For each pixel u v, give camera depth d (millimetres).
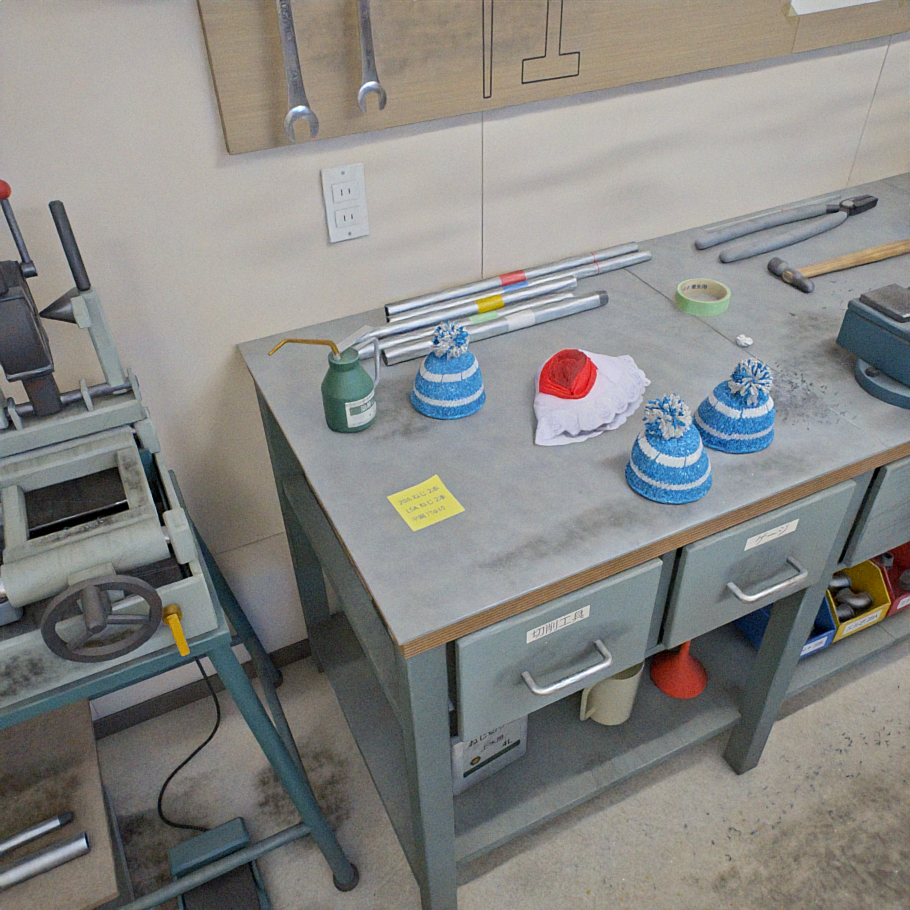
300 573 1660
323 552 1353
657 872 1521
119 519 1038
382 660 1183
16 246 1058
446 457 1128
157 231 1214
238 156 1205
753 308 1425
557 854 1549
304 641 1873
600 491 1067
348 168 1281
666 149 1545
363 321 1421
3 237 1129
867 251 1530
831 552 1263
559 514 1035
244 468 1529
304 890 1510
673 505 1044
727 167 1637
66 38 1034
